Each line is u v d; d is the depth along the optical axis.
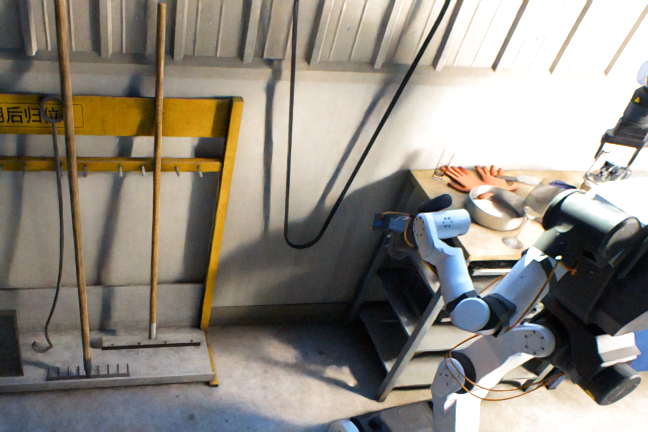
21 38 1.608
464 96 1.936
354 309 2.657
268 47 1.729
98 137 1.864
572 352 1.397
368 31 1.735
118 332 2.549
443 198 1.327
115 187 2.021
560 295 1.369
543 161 2.202
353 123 1.956
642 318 1.218
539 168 2.226
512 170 2.184
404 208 2.218
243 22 1.663
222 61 1.731
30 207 2.036
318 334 2.709
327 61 1.788
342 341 2.693
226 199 2.059
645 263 1.164
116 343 2.436
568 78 1.931
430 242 1.318
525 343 1.497
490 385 1.790
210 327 2.672
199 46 1.699
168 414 2.323
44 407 2.288
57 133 1.805
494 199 2.011
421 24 1.741
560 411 2.532
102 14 1.581
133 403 2.342
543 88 1.942
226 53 1.726
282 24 1.683
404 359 2.238
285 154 2.014
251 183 2.089
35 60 1.640
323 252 2.415
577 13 1.783
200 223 2.200
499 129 2.059
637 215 1.138
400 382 2.397
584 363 1.371
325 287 2.588
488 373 1.692
